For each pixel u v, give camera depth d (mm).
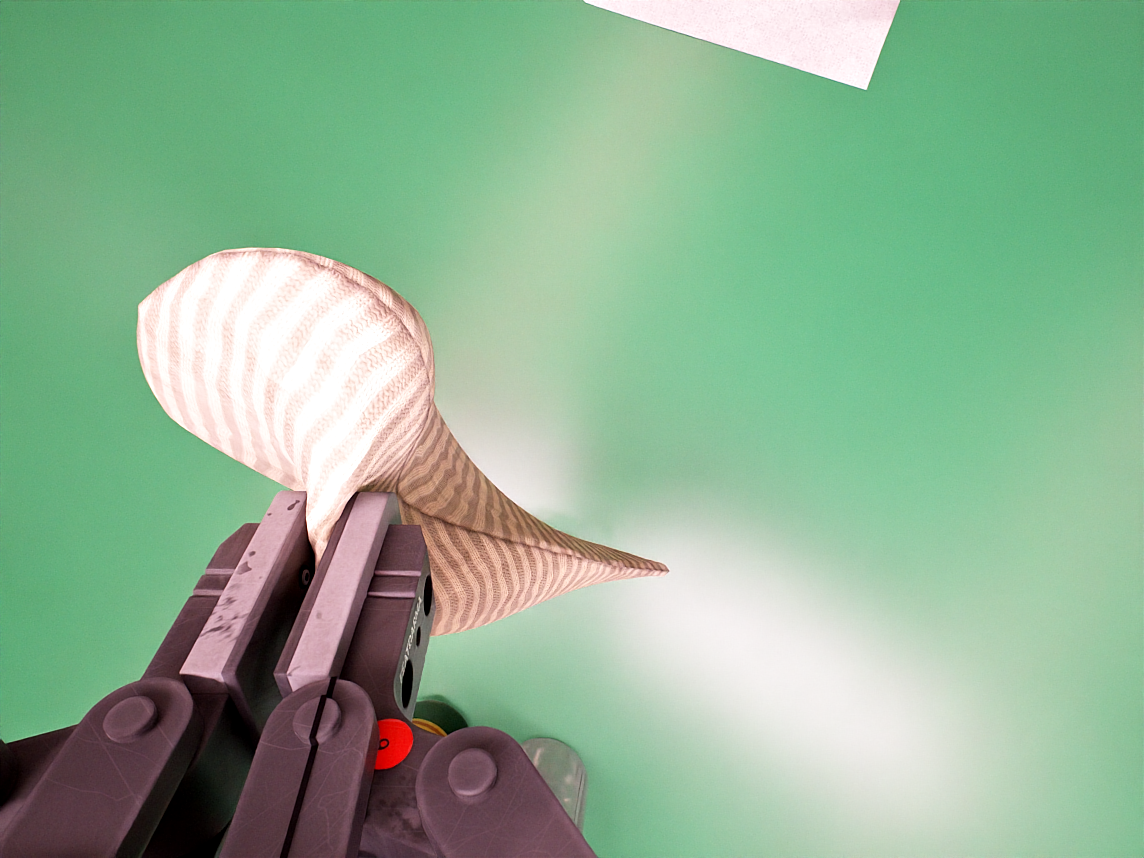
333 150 534
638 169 515
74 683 517
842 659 478
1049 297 486
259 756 77
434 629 155
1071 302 484
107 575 522
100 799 73
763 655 482
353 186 530
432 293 519
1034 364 483
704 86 516
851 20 510
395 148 530
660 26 521
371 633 96
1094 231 487
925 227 496
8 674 521
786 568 485
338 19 542
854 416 489
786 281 500
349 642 94
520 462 505
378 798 78
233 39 547
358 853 81
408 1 538
